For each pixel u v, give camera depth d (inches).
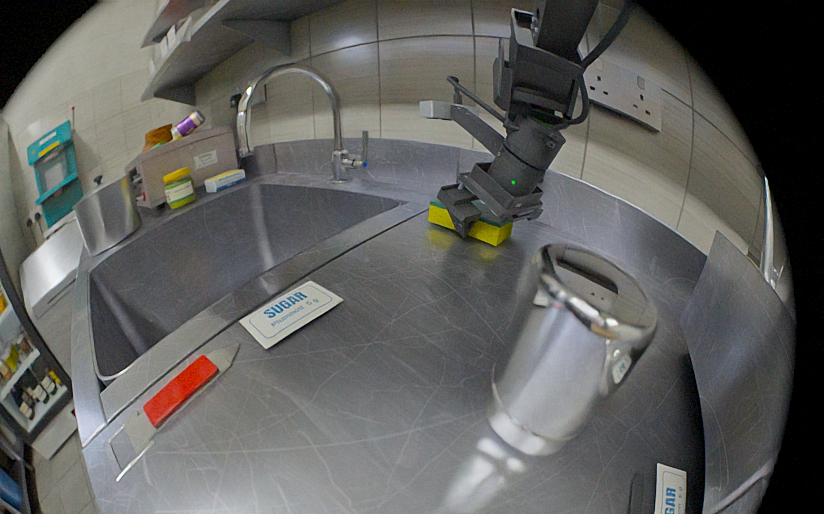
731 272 2.80
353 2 10.62
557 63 3.86
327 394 6.67
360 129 20.07
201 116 23.98
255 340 8.08
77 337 8.53
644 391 5.79
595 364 3.14
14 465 17.02
